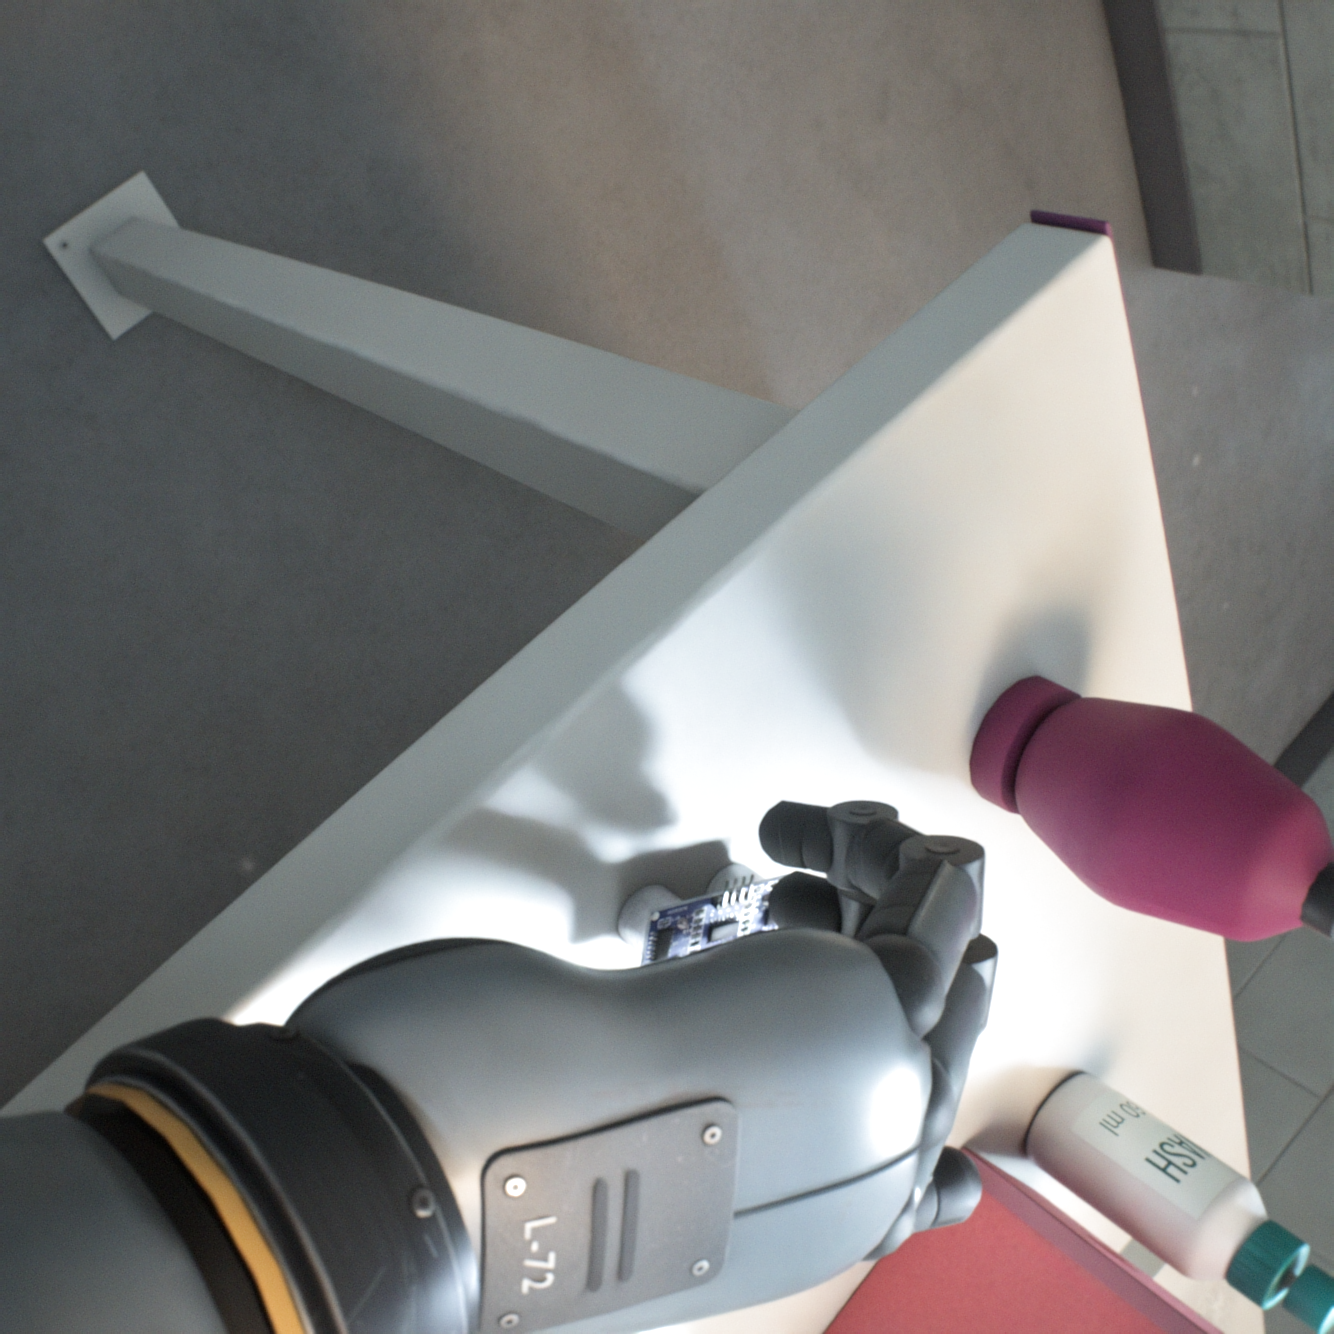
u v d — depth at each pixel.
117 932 1.147
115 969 1.159
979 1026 0.250
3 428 0.934
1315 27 1.277
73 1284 0.126
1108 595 0.388
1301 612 2.334
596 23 1.095
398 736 1.254
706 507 0.311
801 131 1.269
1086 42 1.460
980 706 0.369
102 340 0.955
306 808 1.221
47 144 0.877
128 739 1.088
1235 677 2.261
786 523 0.298
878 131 1.327
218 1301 0.140
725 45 1.180
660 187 1.198
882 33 1.281
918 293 1.448
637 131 1.161
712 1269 0.197
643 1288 0.192
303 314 0.639
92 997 1.154
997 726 0.368
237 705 1.139
